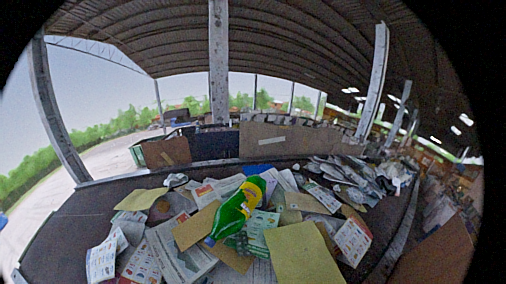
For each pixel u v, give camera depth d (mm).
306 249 281
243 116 6048
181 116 6339
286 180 642
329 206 421
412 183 760
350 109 16440
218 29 1039
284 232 338
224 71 1619
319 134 1042
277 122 6636
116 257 248
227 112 2167
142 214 456
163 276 235
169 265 266
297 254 274
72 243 270
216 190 524
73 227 347
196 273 256
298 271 231
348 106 16219
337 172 729
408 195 551
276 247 294
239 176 606
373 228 394
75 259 218
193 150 2302
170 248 323
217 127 1936
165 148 837
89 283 148
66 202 499
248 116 6014
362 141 3082
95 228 397
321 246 283
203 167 925
